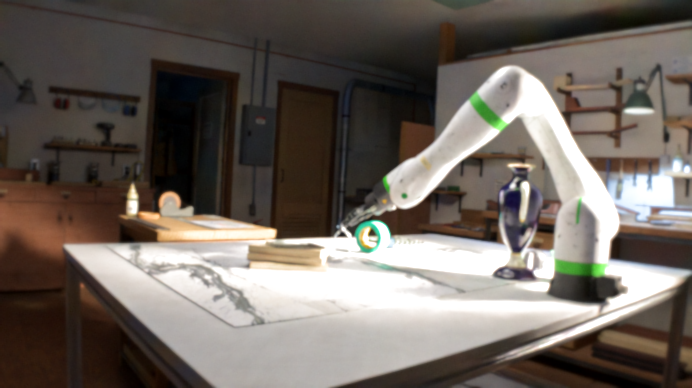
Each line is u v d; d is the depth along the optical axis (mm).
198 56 4975
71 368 1533
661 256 2945
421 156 1487
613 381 2637
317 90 5882
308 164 5896
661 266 2941
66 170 4244
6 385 2098
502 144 3938
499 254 1980
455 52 5466
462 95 4267
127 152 4586
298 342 800
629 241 3116
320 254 1389
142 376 2224
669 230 2305
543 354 2850
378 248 1808
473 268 1611
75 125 4274
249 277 1278
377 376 680
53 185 3642
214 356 707
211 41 5052
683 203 2852
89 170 4373
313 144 5927
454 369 803
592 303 1160
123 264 1326
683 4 3387
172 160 7365
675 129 2901
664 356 2442
